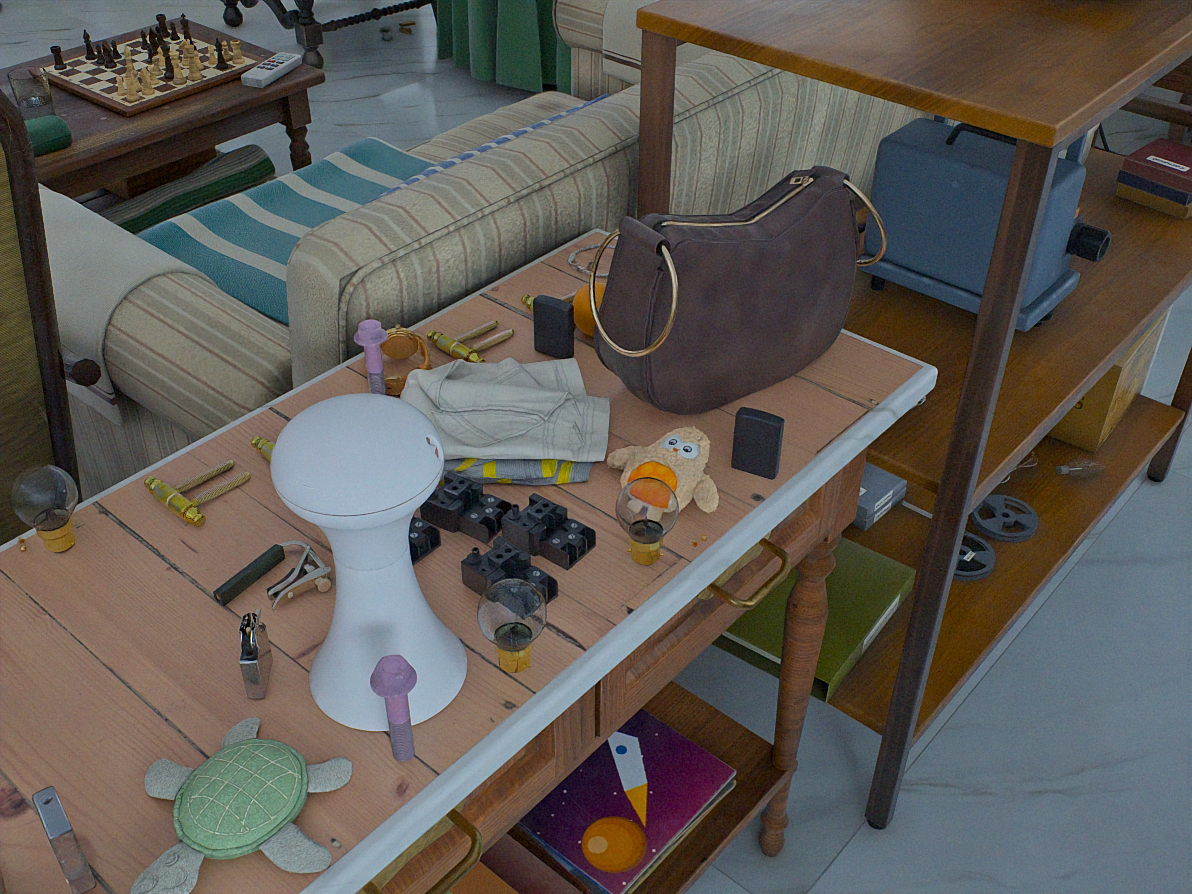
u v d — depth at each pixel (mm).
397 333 1101
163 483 962
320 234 1153
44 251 1154
